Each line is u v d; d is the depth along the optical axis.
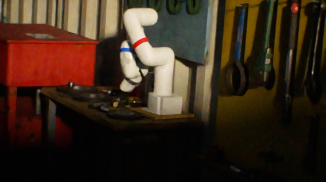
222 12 3.866
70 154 4.912
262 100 3.510
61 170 4.905
